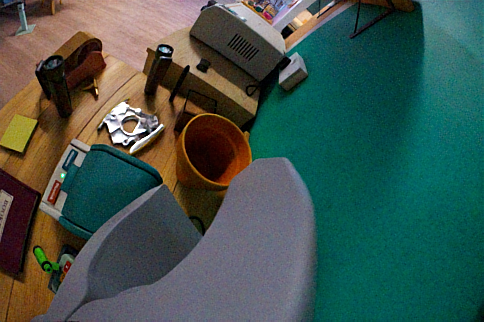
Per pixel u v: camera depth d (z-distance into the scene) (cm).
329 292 13.2
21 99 12.0
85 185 14.3
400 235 10.5
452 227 6.1
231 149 35.8
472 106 5.9
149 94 36.4
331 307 11.9
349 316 9.7
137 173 19.4
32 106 14.3
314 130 29.0
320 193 22.0
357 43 27.3
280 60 45.6
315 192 22.8
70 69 21.3
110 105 28.9
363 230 14.3
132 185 18.4
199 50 47.3
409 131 13.4
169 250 7.5
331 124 25.9
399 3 15.0
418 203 10.1
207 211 36.4
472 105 5.9
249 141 50.2
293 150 31.5
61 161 15.1
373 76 21.0
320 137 26.9
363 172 17.6
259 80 60.8
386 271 9.8
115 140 27.6
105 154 17.2
